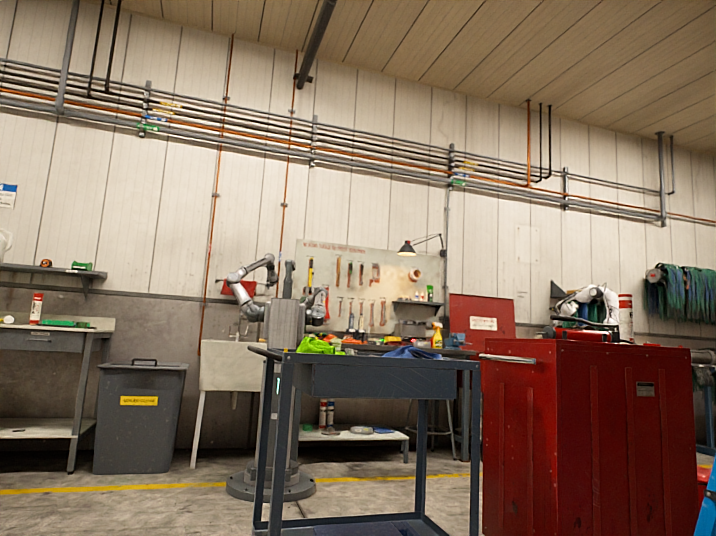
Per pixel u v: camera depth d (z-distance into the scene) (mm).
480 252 4698
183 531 2124
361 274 4182
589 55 4168
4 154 3495
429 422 4287
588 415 1683
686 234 5652
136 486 2693
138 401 2953
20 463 3004
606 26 3788
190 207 3868
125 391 2936
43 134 3595
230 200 3979
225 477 2958
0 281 3381
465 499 2798
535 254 4908
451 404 4380
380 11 3766
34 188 3528
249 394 3823
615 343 1765
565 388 1667
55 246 3522
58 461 3095
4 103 3464
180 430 3627
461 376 4110
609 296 4012
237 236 3958
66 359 3449
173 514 2314
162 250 3756
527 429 1777
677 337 5385
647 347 1812
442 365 1653
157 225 3769
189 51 4035
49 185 3562
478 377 1692
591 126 5394
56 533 2029
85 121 3701
